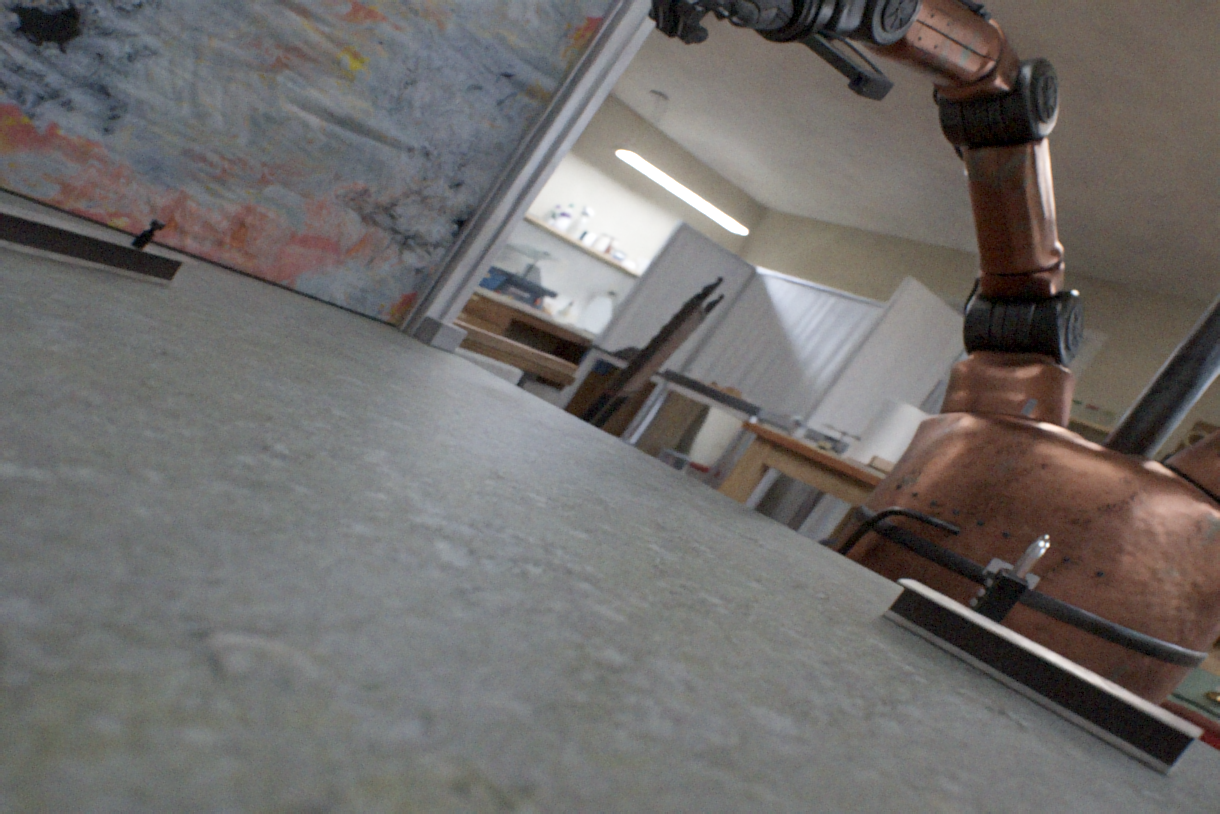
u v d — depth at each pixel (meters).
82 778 0.117
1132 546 0.807
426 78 0.936
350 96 0.899
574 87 1.009
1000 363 1.021
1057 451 0.858
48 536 0.180
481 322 4.663
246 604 0.186
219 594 0.186
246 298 0.732
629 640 0.266
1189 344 0.981
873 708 0.301
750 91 4.156
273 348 0.534
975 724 0.335
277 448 0.317
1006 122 0.878
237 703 0.149
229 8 0.798
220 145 0.849
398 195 0.983
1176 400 0.973
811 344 5.143
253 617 0.182
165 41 0.781
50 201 0.789
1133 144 3.108
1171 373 0.981
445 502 0.339
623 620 0.284
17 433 0.228
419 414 0.515
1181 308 4.517
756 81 3.996
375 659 0.186
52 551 0.174
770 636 0.340
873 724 0.283
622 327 5.121
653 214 5.791
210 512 0.229
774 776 0.210
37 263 0.488
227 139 0.850
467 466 0.424
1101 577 0.808
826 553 0.646
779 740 0.235
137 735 0.130
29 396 0.261
